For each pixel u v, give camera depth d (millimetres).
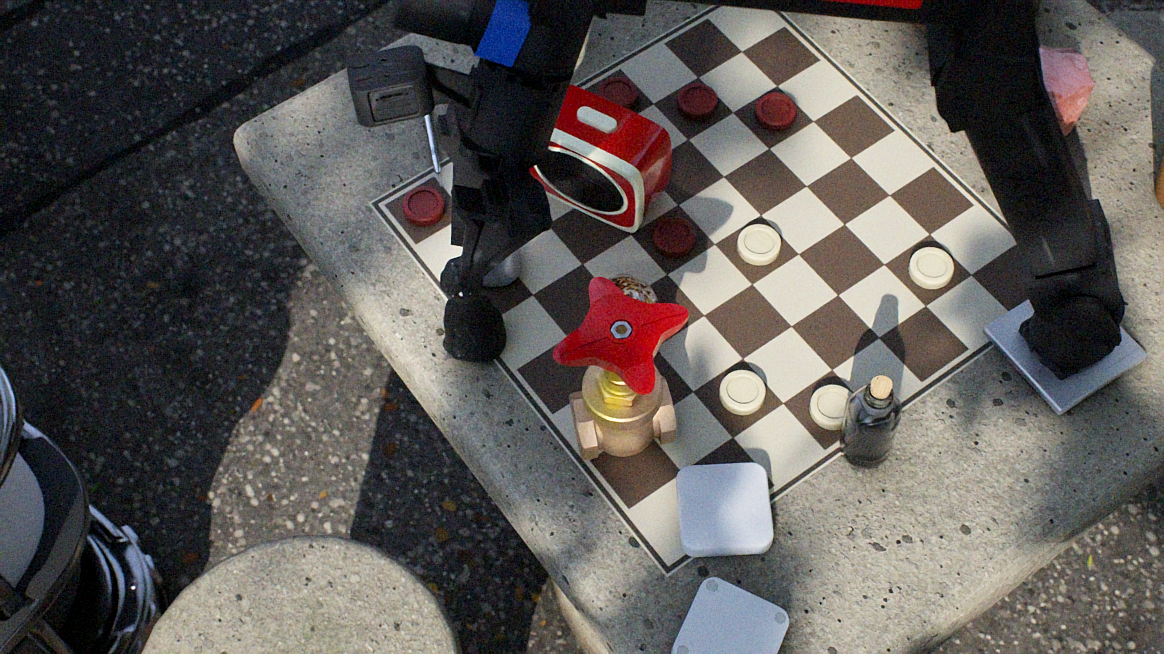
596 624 1113
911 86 1349
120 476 1988
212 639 1410
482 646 1858
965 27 863
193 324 2107
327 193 1302
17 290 2143
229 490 1974
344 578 1439
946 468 1155
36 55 2370
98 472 1992
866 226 1271
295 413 2031
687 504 1125
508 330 1226
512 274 1237
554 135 1219
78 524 1591
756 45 1377
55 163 2259
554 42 890
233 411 2034
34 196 2228
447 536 1934
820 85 1351
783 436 1171
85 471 1993
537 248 1267
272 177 1315
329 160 1320
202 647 1407
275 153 1325
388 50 926
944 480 1149
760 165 1307
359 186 1305
